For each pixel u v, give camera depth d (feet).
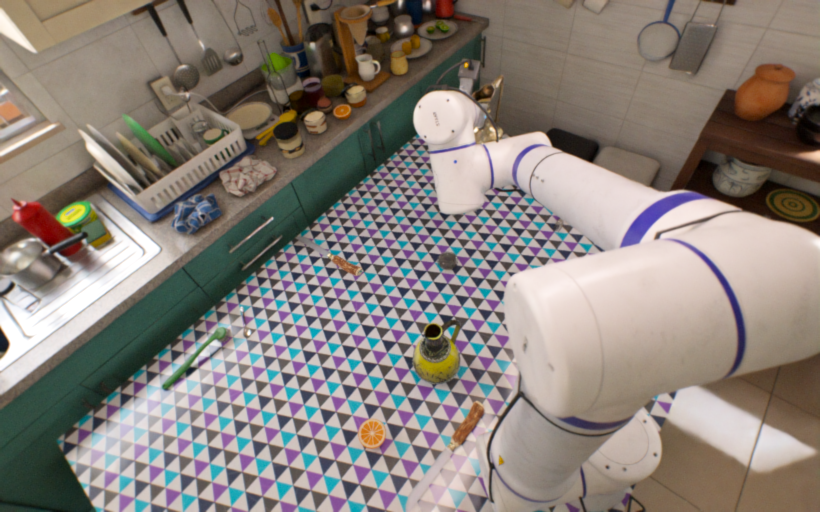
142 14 4.856
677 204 1.439
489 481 2.555
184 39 5.327
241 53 5.716
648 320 1.044
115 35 4.746
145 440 3.849
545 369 1.110
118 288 4.192
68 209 4.779
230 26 5.704
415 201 5.383
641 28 5.660
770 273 1.072
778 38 4.845
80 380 4.260
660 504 5.042
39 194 4.863
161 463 3.708
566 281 1.126
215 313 4.638
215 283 5.079
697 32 5.159
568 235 4.785
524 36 6.792
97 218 4.864
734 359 1.076
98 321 3.987
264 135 5.338
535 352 1.164
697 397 5.740
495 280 4.515
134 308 4.371
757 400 5.637
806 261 1.080
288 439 3.719
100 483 3.658
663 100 6.095
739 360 1.082
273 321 4.494
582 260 1.214
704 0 4.992
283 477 3.531
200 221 4.543
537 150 2.525
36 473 4.375
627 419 1.351
